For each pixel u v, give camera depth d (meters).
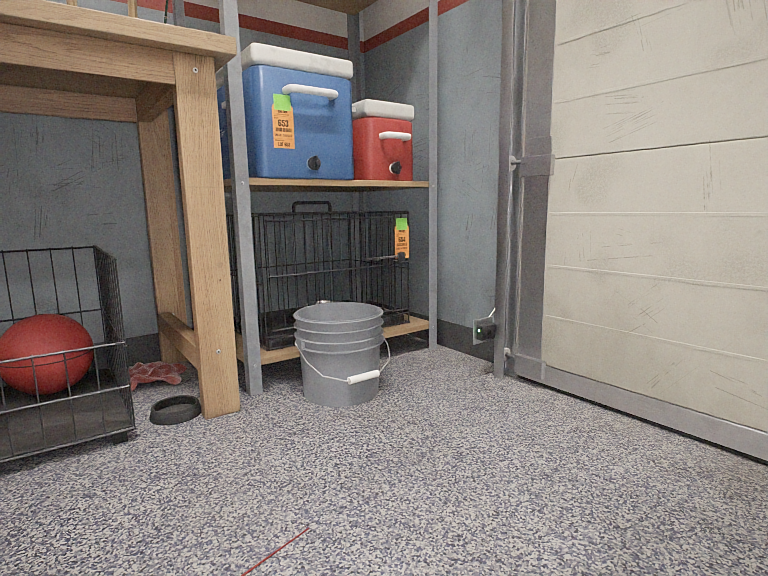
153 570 0.679
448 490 0.858
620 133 1.067
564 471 0.912
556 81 1.182
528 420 1.130
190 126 1.052
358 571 0.671
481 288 1.552
